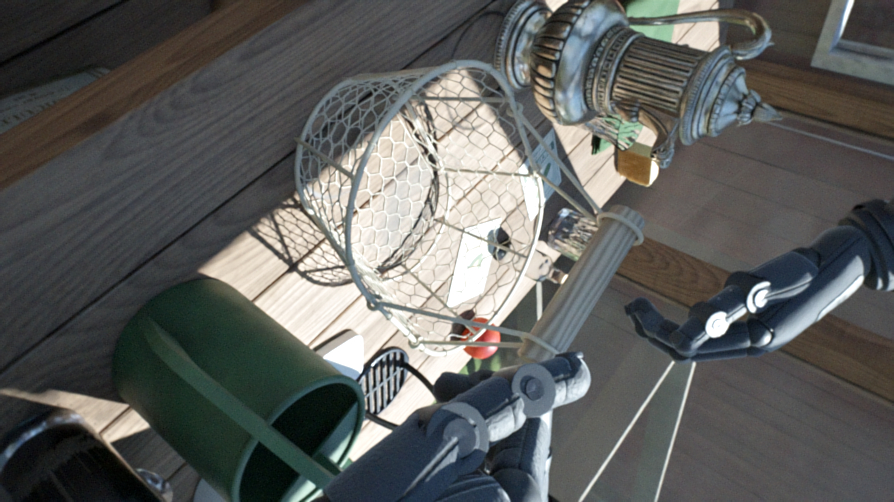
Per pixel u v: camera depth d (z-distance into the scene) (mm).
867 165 1850
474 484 189
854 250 412
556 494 1394
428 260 729
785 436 2926
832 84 1252
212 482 394
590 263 473
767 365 2694
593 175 1021
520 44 655
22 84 808
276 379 395
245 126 457
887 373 851
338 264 604
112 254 416
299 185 503
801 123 1958
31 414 418
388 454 185
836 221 2033
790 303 412
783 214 2148
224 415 386
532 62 629
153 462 521
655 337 454
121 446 488
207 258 479
